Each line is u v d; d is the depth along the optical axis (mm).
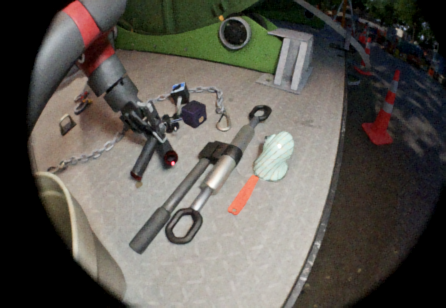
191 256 299
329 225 1246
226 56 980
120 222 330
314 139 575
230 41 905
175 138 562
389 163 1710
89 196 363
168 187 426
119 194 389
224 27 890
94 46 258
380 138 1984
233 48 902
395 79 1667
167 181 440
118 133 541
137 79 893
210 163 494
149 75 926
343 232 1177
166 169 469
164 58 1131
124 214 349
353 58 4786
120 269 230
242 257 305
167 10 1034
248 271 280
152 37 1152
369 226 1173
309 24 2458
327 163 498
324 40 1752
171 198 372
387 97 1816
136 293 206
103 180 413
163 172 460
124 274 234
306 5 1415
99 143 521
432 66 5618
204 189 392
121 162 471
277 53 844
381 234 1083
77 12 141
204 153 468
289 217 376
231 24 848
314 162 502
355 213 1298
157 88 809
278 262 294
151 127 398
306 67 964
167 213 345
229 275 273
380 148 1909
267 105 658
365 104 2708
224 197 416
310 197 415
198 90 793
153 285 232
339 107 729
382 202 1336
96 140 530
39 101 116
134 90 363
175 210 380
